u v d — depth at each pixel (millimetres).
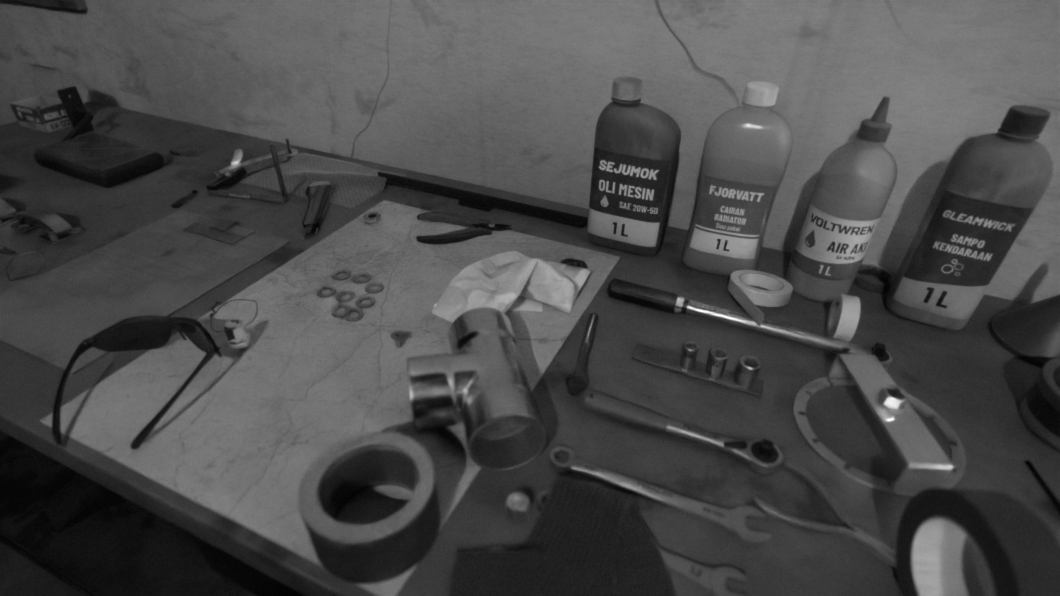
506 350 558
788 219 852
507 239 866
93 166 980
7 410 573
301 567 448
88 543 1161
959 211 630
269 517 480
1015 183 592
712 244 771
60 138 1173
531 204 968
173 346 654
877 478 522
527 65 892
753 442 541
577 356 655
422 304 728
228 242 835
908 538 431
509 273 710
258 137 1228
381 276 778
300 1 1001
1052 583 333
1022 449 557
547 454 541
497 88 934
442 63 951
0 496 1245
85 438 544
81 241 842
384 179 1001
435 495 451
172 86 1255
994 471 535
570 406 592
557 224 912
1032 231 731
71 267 780
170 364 629
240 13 1070
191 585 1096
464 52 924
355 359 641
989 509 366
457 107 984
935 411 596
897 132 734
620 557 451
